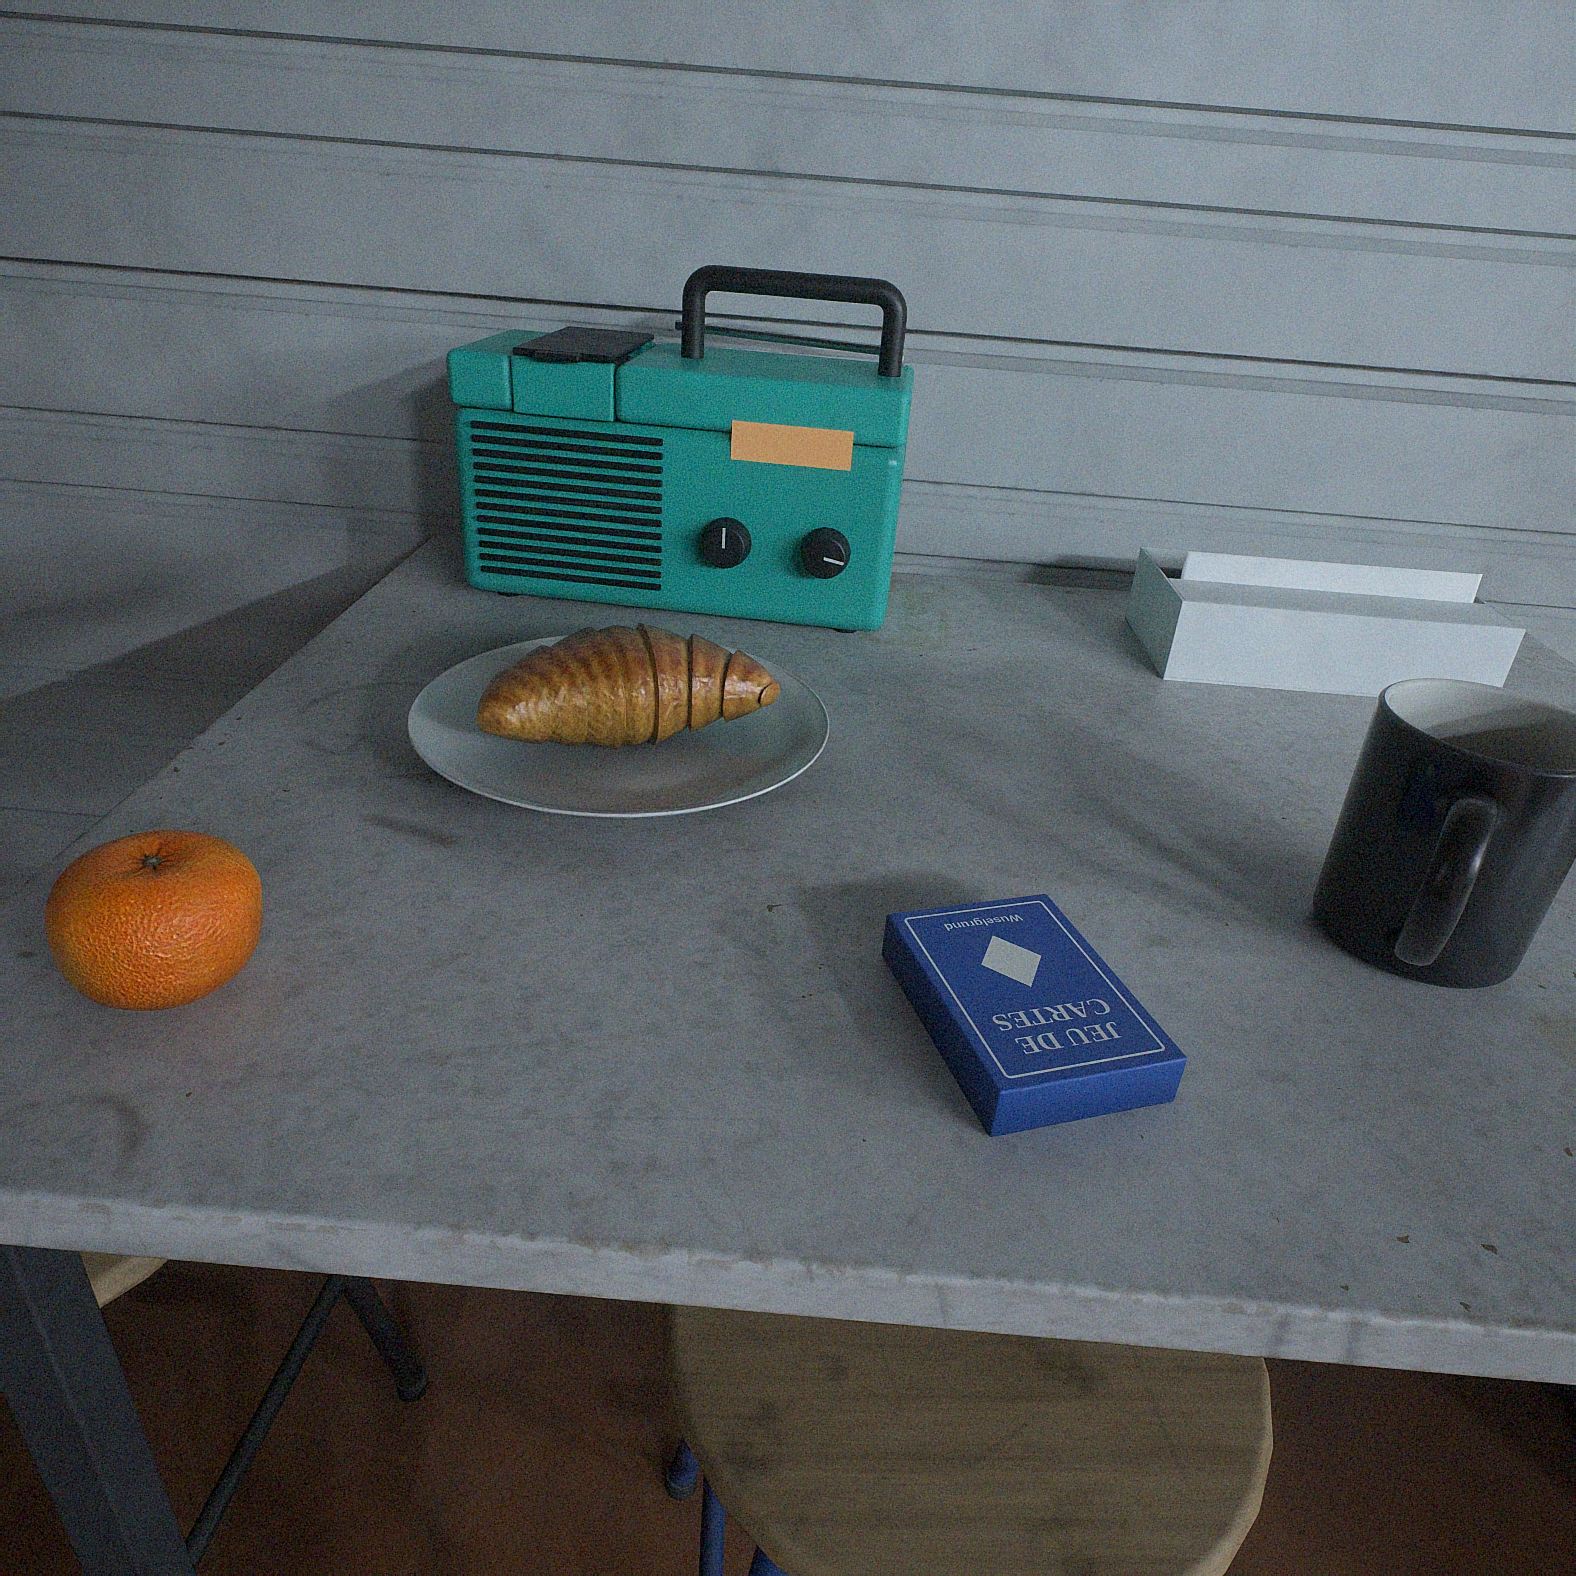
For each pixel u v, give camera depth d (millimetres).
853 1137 332
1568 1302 298
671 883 442
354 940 397
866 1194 314
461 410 653
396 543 851
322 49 704
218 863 360
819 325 773
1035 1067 336
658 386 628
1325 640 650
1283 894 467
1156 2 665
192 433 826
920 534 828
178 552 864
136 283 782
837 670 645
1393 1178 333
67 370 801
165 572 872
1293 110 688
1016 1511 509
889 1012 383
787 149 712
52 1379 380
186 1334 1047
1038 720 603
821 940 416
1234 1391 568
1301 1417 1052
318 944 394
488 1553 902
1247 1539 952
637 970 393
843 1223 304
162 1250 301
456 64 704
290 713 549
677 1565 904
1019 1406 553
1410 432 776
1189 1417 554
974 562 843
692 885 442
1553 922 462
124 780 967
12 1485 922
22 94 718
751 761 520
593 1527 924
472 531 683
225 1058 342
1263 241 724
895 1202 312
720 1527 740
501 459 659
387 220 743
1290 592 672
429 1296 1099
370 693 575
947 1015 357
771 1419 539
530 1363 1046
